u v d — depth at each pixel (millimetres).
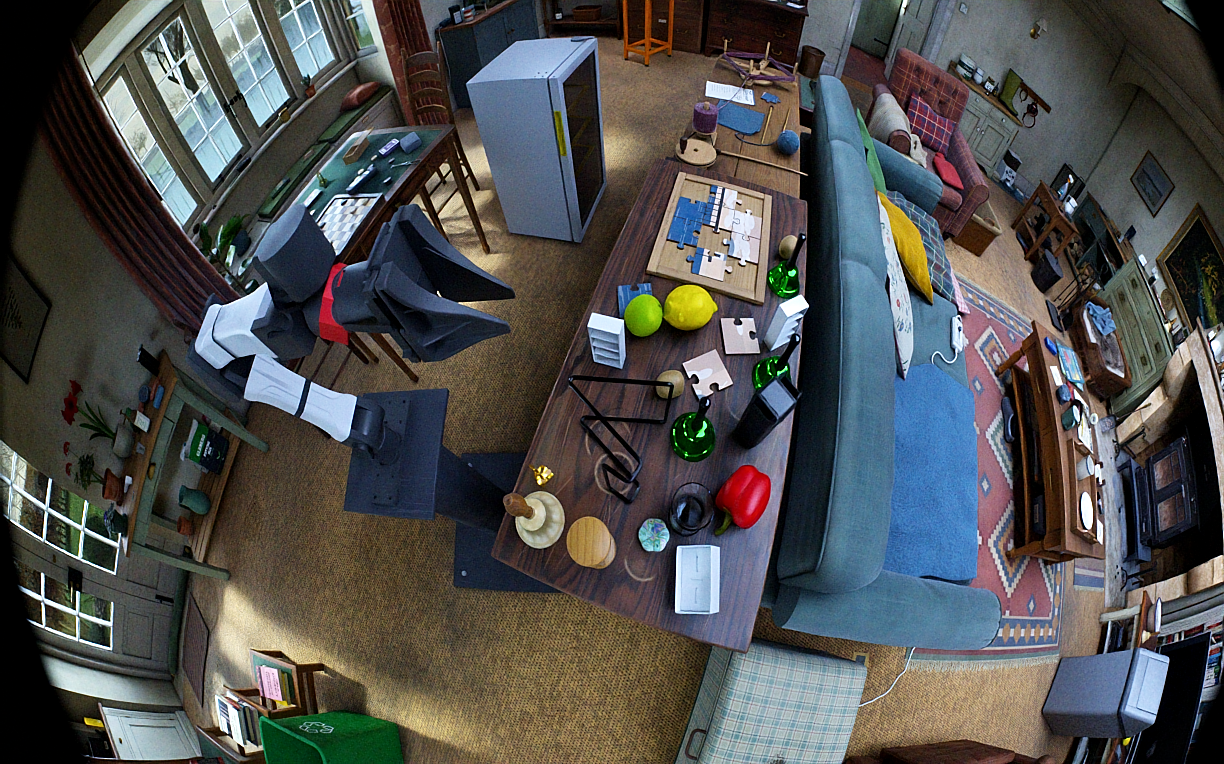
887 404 633
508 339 1689
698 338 692
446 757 938
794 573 673
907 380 1094
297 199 1210
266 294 256
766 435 569
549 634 1184
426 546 1299
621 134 2396
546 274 1846
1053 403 1031
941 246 1405
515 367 1628
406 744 937
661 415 630
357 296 250
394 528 1320
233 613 1011
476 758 953
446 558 1284
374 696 1007
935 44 2180
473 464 1433
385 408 658
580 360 674
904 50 1578
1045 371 1117
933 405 1057
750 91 1296
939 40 2116
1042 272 1848
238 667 883
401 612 1178
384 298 226
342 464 1424
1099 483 801
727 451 603
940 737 863
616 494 571
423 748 941
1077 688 557
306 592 1153
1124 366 1166
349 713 914
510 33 2458
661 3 2791
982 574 1153
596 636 1185
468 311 283
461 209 2100
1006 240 2173
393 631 1140
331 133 1964
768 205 838
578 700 1083
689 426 573
